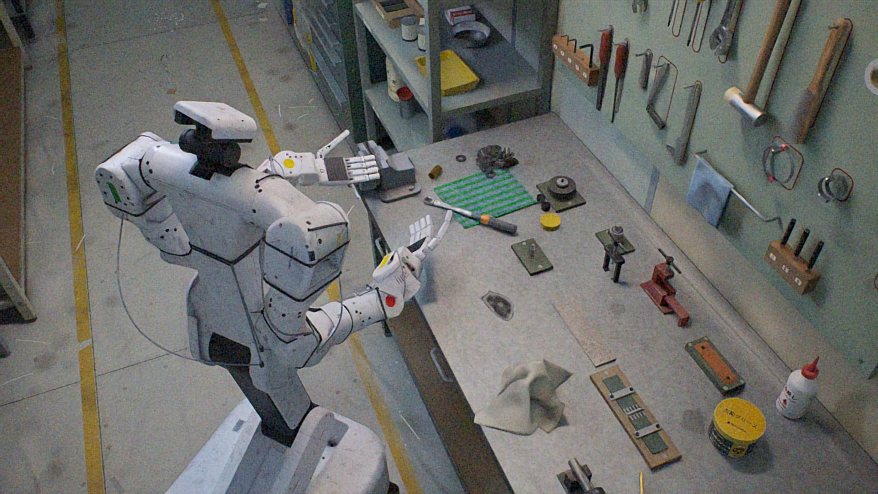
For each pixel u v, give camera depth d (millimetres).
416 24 2706
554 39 2270
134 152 1492
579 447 1613
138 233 3333
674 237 2063
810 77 1421
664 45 1820
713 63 1670
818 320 1589
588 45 2085
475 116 3067
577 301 1913
